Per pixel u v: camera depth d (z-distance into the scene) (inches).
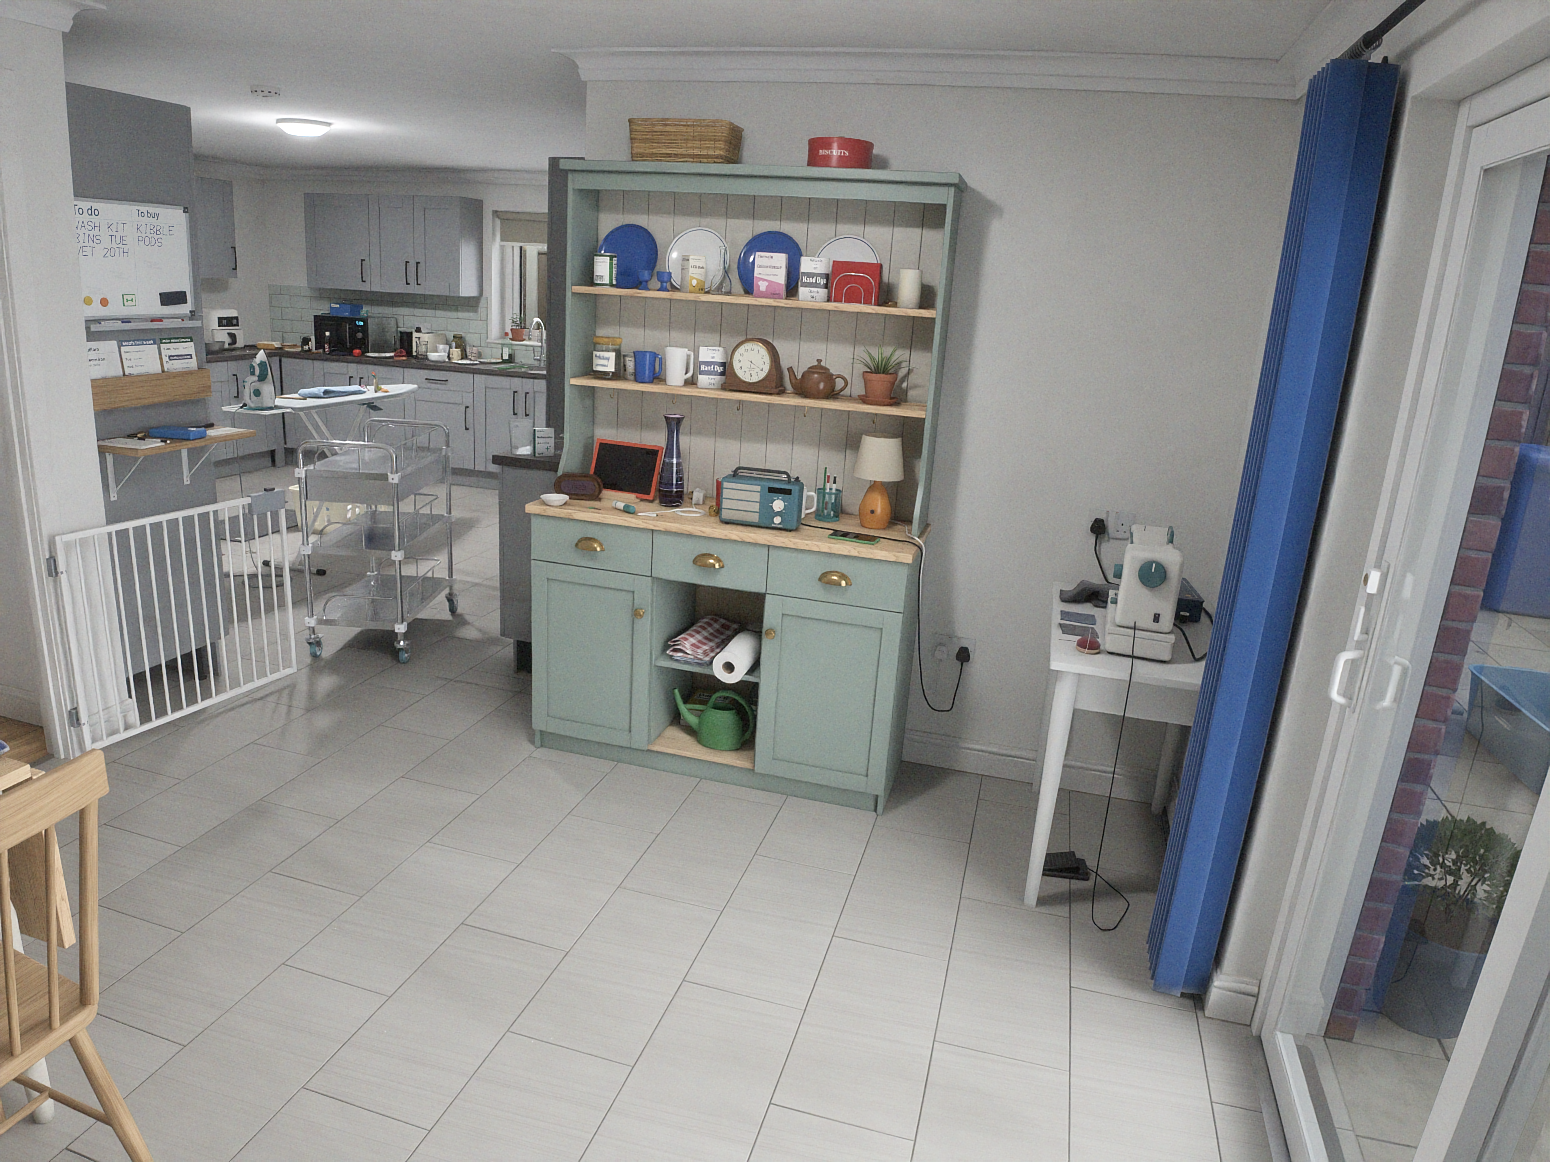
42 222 110.83
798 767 126.75
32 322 110.91
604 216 132.25
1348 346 76.71
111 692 129.50
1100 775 134.11
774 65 122.05
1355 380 76.68
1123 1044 88.60
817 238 125.55
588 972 93.89
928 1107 80.36
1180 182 114.01
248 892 101.41
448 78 150.43
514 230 298.60
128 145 124.24
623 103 129.12
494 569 218.25
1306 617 81.90
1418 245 72.71
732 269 129.47
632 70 126.87
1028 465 127.04
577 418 135.20
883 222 122.89
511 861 110.94
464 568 217.52
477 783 127.26
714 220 128.46
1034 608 131.49
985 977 96.85
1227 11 90.23
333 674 157.31
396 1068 80.36
